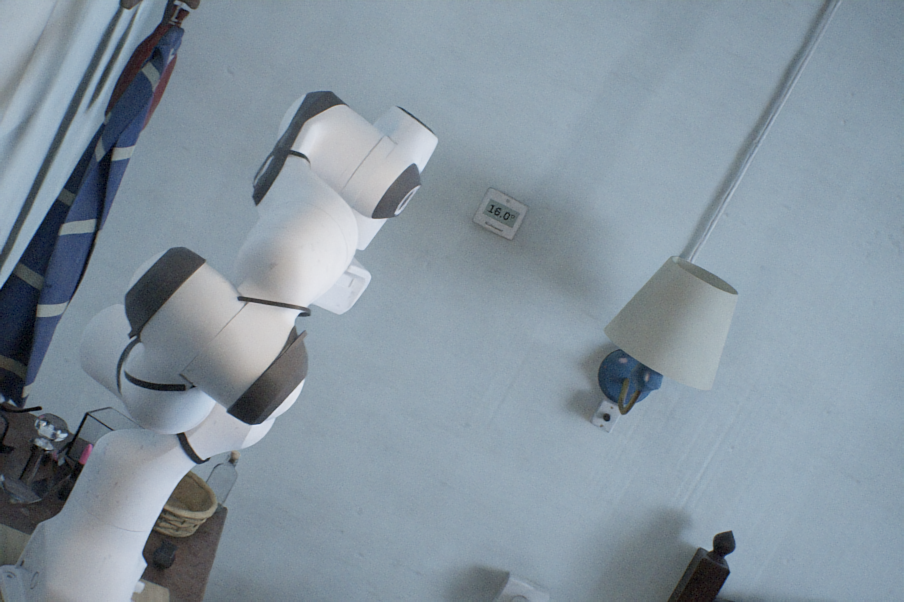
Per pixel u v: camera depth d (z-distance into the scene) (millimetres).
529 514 3810
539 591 3813
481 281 3697
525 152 3638
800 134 3633
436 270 3692
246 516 3808
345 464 3783
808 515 3813
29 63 2399
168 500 3136
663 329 3477
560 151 3638
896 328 3723
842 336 3727
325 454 3778
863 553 3832
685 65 3601
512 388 3748
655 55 3596
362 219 2621
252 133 3629
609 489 3798
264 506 3803
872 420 3767
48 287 3216
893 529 3820
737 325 3720
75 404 3754
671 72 3604
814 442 3777
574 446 3777
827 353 3734
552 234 3676
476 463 3784
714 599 3771
